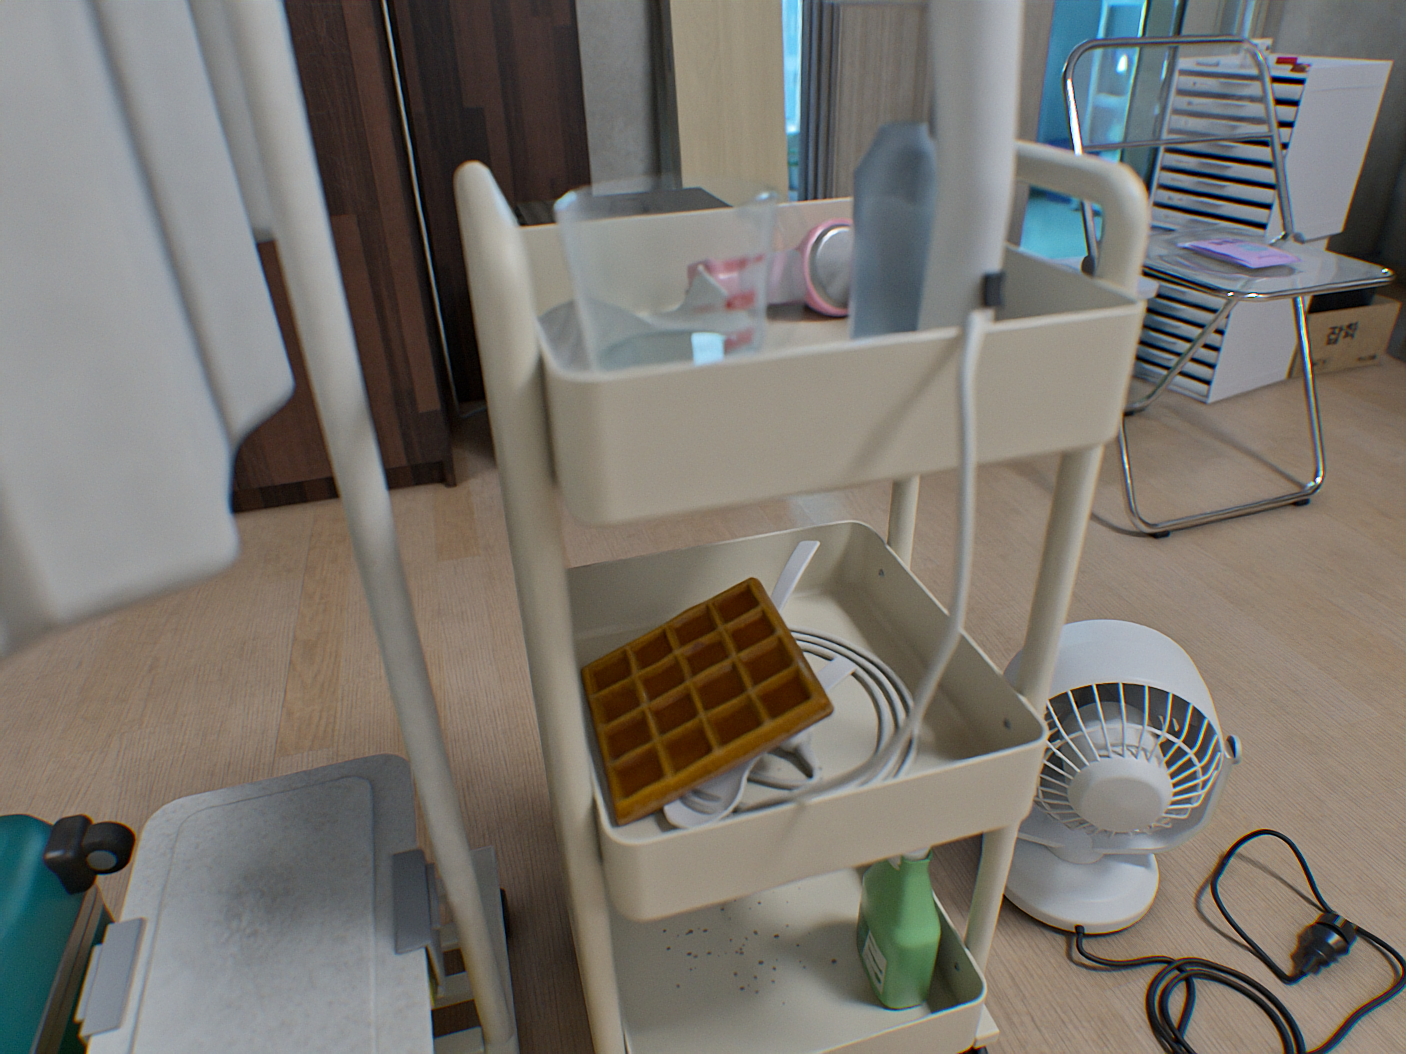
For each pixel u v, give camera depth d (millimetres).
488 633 1422
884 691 723
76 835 723
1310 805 1067
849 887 893
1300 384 2181
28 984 642
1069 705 918
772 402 399
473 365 2207
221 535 386
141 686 1334
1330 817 1050
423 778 602
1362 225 2876
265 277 1550
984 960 759
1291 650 1317
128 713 1283
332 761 1190
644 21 2044
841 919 862
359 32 1414
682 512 415
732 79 2030
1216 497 1716
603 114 2117
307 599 1520
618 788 621
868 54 1931
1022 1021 857
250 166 599
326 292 439
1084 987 884
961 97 410
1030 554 1566
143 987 616
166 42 448
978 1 391
